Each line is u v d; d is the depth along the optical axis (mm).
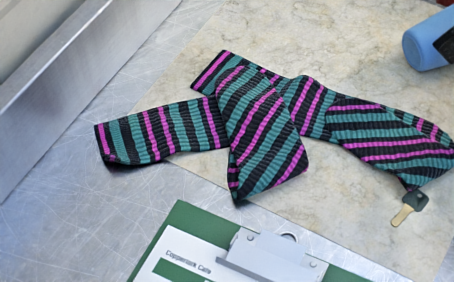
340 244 637
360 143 694
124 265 625
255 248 618
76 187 675
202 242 634
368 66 768
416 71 764
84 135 712
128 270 622
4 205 662
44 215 656
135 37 765
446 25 731
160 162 692
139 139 701
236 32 799
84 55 687
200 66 768
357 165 689
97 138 701
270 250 615
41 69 635
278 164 663
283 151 673
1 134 617
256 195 669
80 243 638
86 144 705
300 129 710
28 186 675
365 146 692
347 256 630
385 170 670
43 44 653
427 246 635
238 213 658
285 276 604
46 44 653
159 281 611
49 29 707
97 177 682
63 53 653
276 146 679
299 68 766
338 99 733
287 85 734
